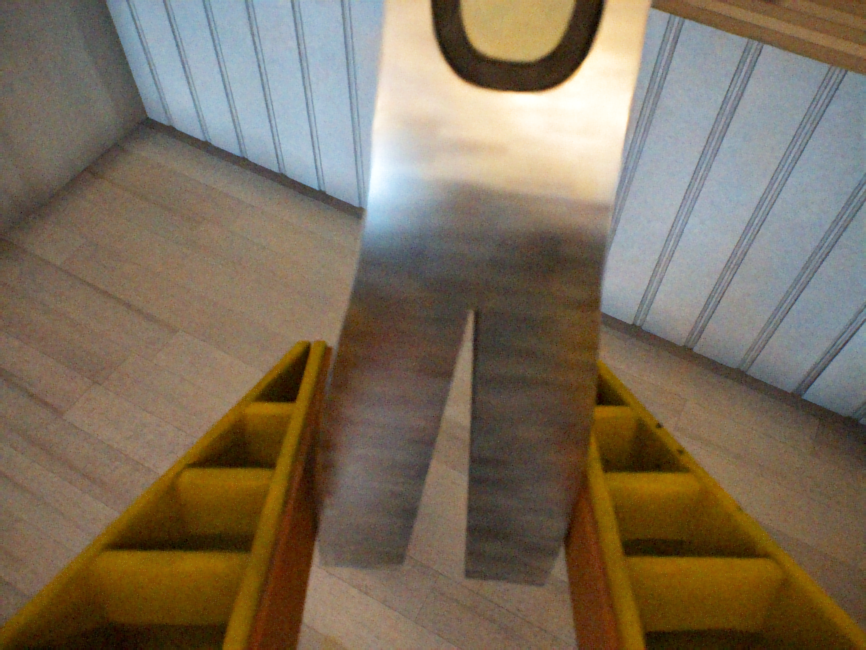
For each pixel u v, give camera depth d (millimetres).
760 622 81
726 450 636
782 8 148
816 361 632
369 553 98
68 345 672
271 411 97
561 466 83
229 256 739
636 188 587
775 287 592
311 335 688
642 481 87
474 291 67
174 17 708
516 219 63
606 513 82
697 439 641
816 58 152
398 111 59
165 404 641
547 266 65
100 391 646
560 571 571
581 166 61
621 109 59
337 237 759
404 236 64
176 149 824
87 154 796
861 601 567
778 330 624
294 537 85
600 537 80
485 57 61
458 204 63
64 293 705
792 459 634
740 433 646
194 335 683
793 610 76
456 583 563
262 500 88
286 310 703
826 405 661
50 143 747
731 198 551
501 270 66
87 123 779
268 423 98
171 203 777
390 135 60
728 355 675
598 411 98
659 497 88
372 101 658
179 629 82
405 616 548
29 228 750
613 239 640
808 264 563
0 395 640
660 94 517
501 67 59
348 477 86
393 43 57
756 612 80
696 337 682
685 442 639
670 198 578
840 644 71
